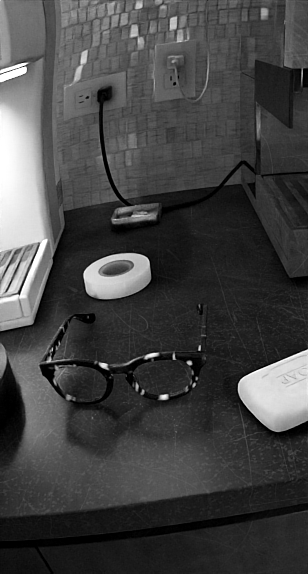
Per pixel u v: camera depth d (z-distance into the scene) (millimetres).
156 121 804
